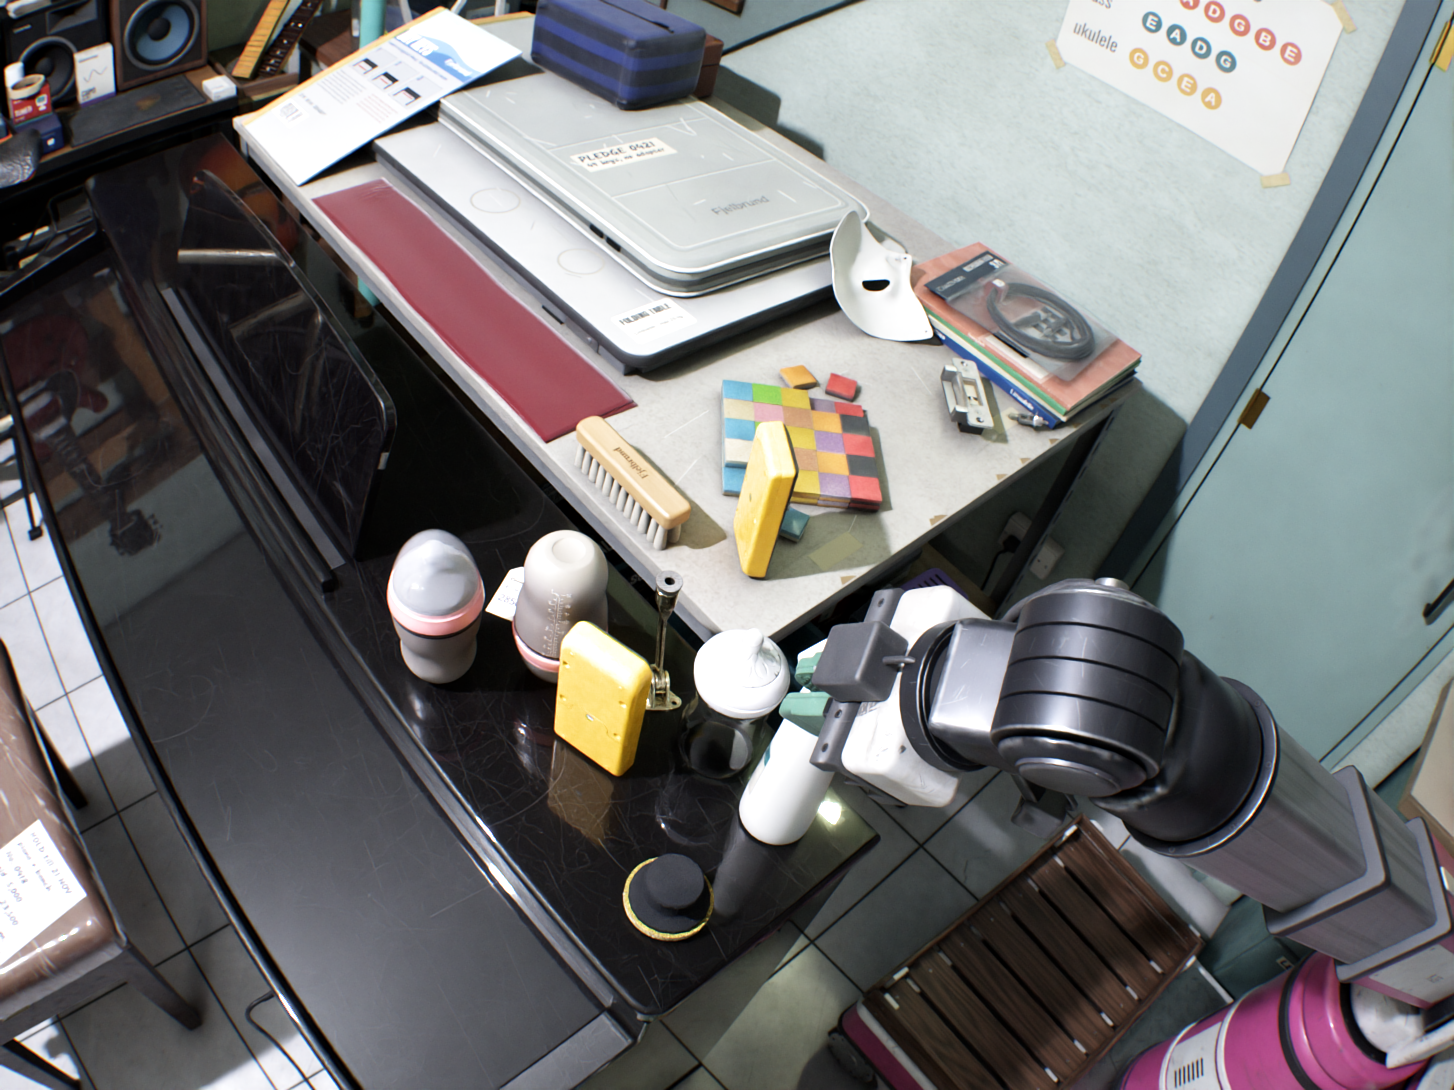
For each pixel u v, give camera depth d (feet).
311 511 2.979
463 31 4.720
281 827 2.720
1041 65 4.749
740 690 2.357
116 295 4.086
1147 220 4.725
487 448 3.321
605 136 4.351
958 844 6.114
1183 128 4.334
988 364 4.097
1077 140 4.812
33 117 5.215
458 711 2.632
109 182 4.057
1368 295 3.964
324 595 2.782
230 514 3.391
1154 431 5.235
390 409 2.631
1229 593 5.245
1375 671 4.655
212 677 2.988
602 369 3.649
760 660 2.383
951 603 1.523
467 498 3.153
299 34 6.640
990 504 6.359
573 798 2.534
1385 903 1.669
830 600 3.159
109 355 3.838
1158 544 5.492
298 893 2.604
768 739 2.782
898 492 3.519
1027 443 3.876
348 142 4.277
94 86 5.785
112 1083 3.862
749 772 2.697
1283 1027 3.101
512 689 2.718
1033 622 1.276
